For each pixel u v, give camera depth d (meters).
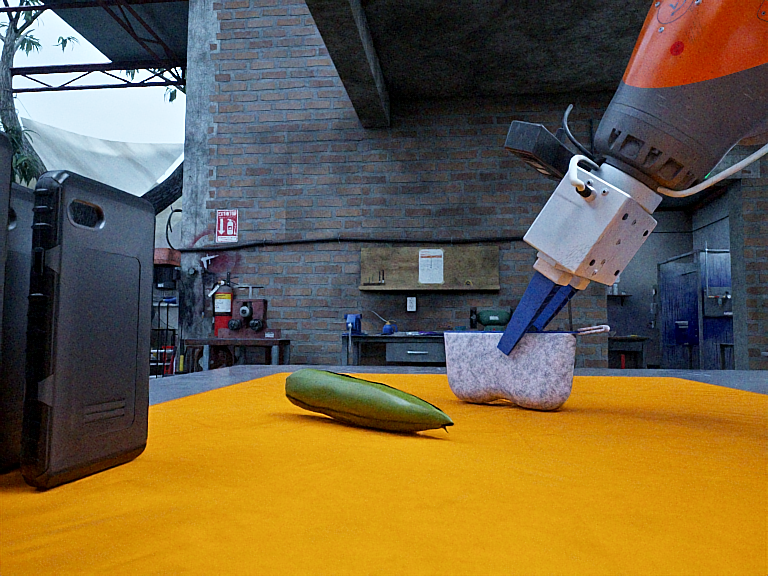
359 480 0.280
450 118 5.086
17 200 0.294
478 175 5.022
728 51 0.421
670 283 9.575
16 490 0.259
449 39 4.095
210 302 5.214
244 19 5.390
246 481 0.277
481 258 4.930
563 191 0.477
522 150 0.501
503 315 4.617
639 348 9.798
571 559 0.184
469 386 0.573
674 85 0.442
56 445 0.258
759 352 4.644
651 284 10.392
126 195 0.309
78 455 0.272
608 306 10.450
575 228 0.469
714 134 0.447
